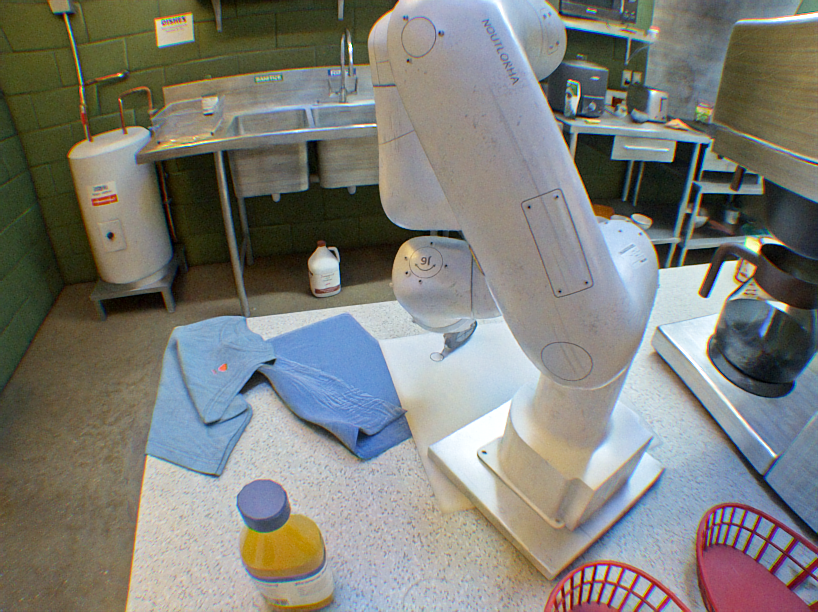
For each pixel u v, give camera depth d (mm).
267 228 2709
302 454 525
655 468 474
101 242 2036
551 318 257
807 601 346
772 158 400
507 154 228
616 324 250
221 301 2414
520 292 261
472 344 696
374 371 645
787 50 361
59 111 1996
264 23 2068
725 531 408
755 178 2714
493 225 250
